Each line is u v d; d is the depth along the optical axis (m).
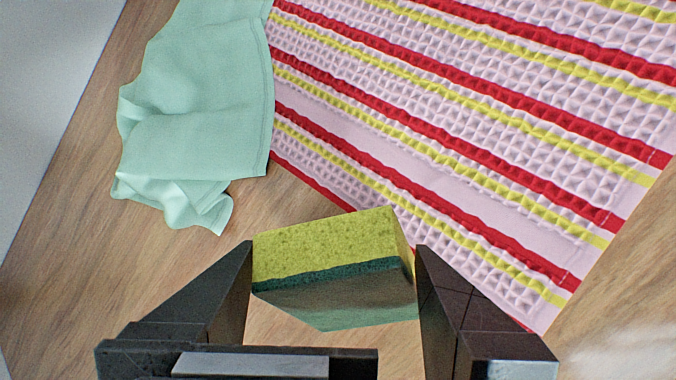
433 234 0.265
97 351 0.111
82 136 0.508
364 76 0.299
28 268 0.561
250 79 0.357
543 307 0.229
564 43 0.232
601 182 0.218
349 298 0.198
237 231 0.360
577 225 0.223
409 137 0.277
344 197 0.301
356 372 0.111
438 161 0.266
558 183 0.229
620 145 0.215
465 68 0.260
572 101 0.228
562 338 0.226
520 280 0.236
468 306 0.147
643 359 0.207
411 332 0.272
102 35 0.482
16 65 0.446
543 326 0.229
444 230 0.261
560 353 0.226
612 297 0.216
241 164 0.346
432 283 0.163
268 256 0.186
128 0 0.472
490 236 0.246
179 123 0.365
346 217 0.183
